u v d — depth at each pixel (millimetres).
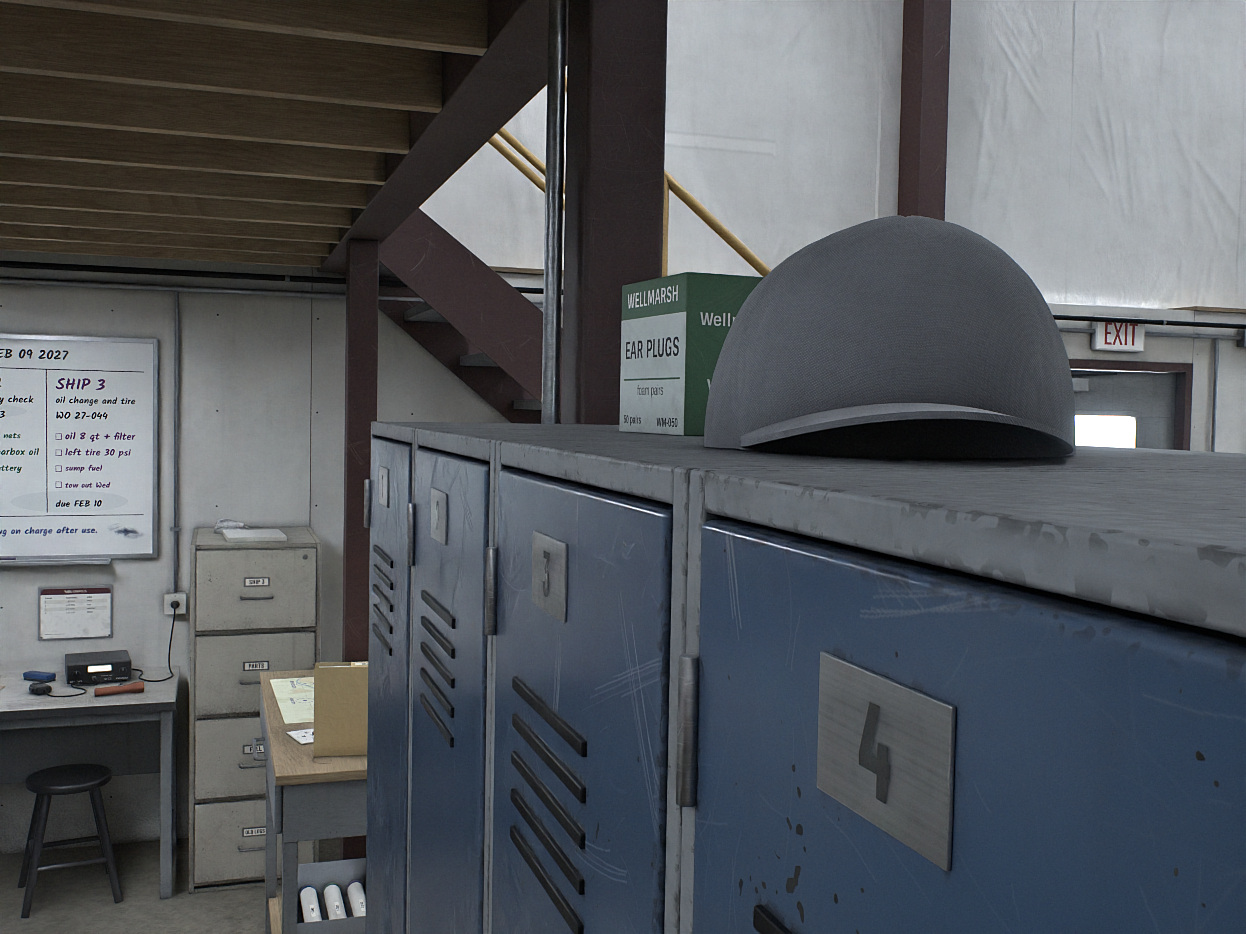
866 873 295
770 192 6109
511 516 654
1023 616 238
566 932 547
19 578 4848
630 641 464
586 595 520
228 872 4538
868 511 299
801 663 328
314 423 5186
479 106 2236
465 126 2400
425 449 951
